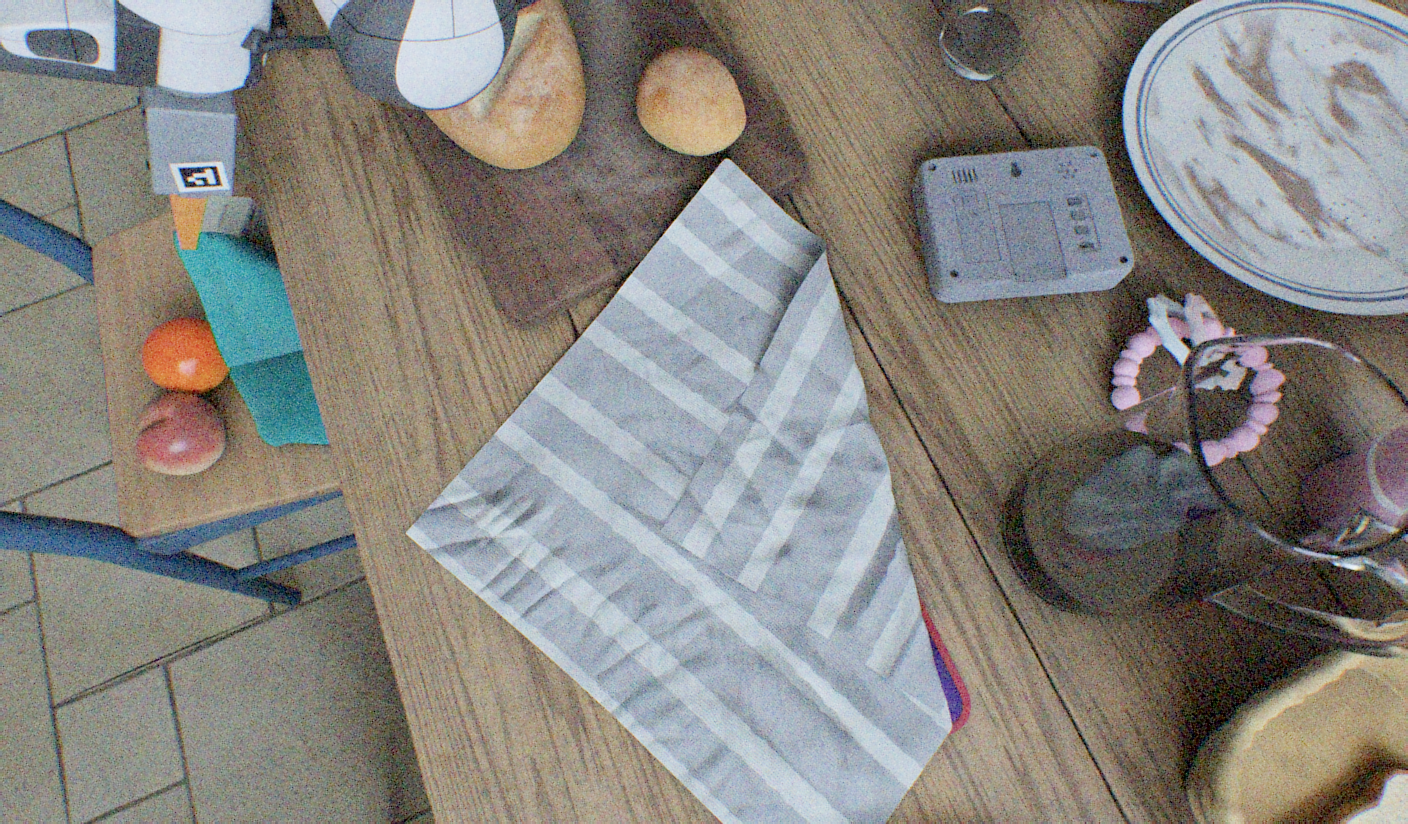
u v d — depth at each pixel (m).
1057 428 0.522
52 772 1.173
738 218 0.564
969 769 0.458
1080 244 0.537
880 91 0.613
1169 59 0.593
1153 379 0.531
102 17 0.425
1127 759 0.458
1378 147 0.574
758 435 0.522
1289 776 0.447
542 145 0.555
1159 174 0.561
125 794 1.160
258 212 0.794
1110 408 0.526
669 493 0.512
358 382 0.547
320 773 1.161
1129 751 0.459
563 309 0.555
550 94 0.538
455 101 0.462
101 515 1.297
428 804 1.144
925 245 0.558
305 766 1.165
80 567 1.270
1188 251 0.561
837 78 0.618
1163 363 0.535
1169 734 0.461
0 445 1.341
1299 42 0.601
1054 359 0.538
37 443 1.341
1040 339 0.543
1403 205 0.558
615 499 0.512
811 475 0.510
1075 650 0.477
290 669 1.210
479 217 0.566
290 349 0.807
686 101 0.541
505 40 0.450
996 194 0.549
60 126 1.552
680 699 0.471
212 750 1.176
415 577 0.503
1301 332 0.539
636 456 0.521
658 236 0.557
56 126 1.553
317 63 0.638
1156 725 0.463
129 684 1.210
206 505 0.822
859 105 0.609
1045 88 0.609
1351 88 0.591
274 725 1.185
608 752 0.467
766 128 0.583
